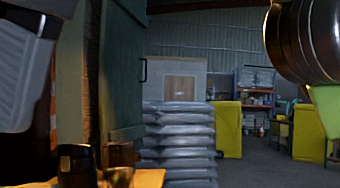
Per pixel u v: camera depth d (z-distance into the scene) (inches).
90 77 38.83
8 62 3.88
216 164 232.22
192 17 501.87
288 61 6.96
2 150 47.42
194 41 512.11
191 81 332.31
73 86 34.72
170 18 485.26
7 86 3.94
